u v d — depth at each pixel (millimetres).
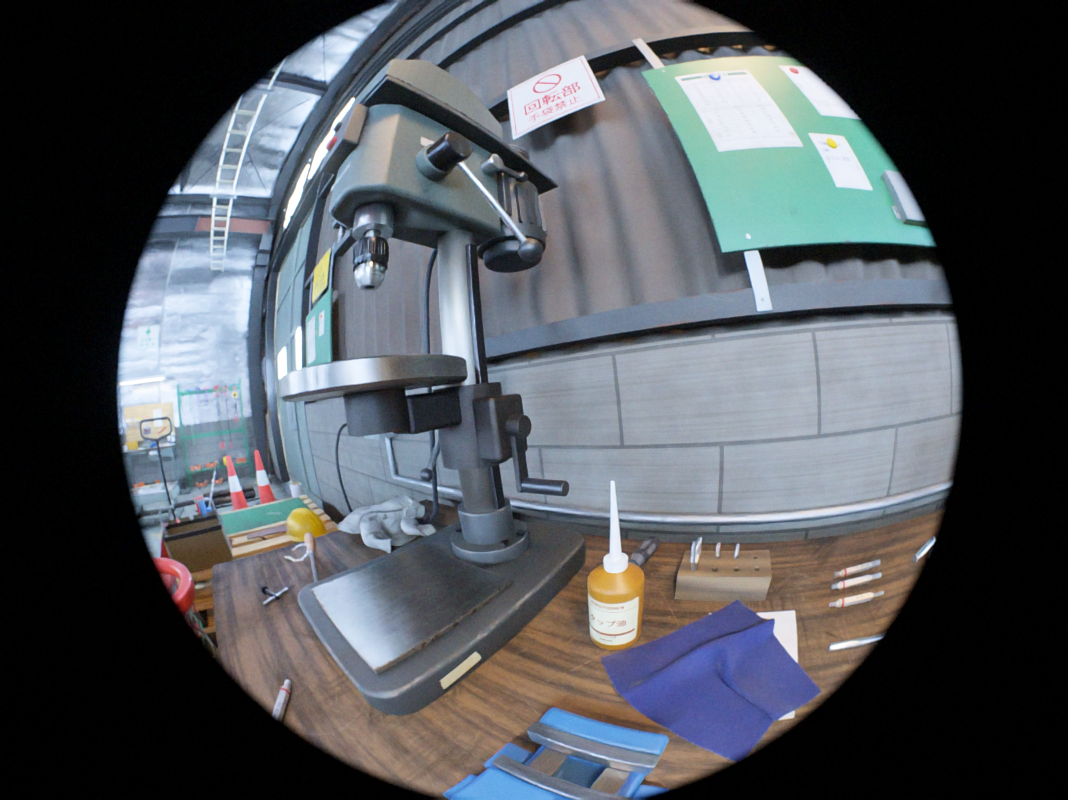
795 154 322
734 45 306
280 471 3694
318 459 1861
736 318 509
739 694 137
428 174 344
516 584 371
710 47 360
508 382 773
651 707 163
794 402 425
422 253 1081
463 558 438
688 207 567
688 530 550
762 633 203
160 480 2027
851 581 190
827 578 235
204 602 471
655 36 392
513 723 165
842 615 155
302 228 2889
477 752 122
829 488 379
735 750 68
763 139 353
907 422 262
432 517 658
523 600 335
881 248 301
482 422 427
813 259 423
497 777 72
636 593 266
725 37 286
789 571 297
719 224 461
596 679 222
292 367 2938
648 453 594
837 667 90
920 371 235
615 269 715
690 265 591
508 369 770
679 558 441
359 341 1458
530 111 668
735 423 493
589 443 665
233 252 3542
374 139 278
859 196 257
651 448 590
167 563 168
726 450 505
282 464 3748
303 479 3192
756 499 470
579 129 705
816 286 383
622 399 617
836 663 96
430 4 1383
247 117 1755
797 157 321
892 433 289
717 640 210
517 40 755
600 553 514
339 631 231
